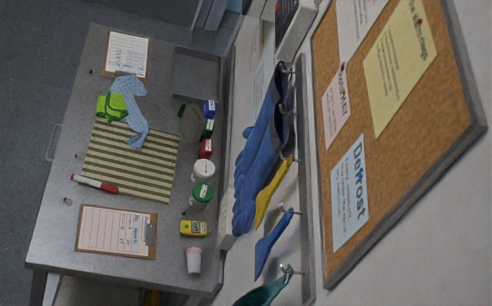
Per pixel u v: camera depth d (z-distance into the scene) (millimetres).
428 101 796
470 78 717
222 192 1849
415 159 796
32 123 2936
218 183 1933
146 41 2195
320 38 1283
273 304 1240
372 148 927
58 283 2231
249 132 1605
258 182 1423
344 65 1111
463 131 699
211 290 1712
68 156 1824
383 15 994
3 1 3334
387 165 868
